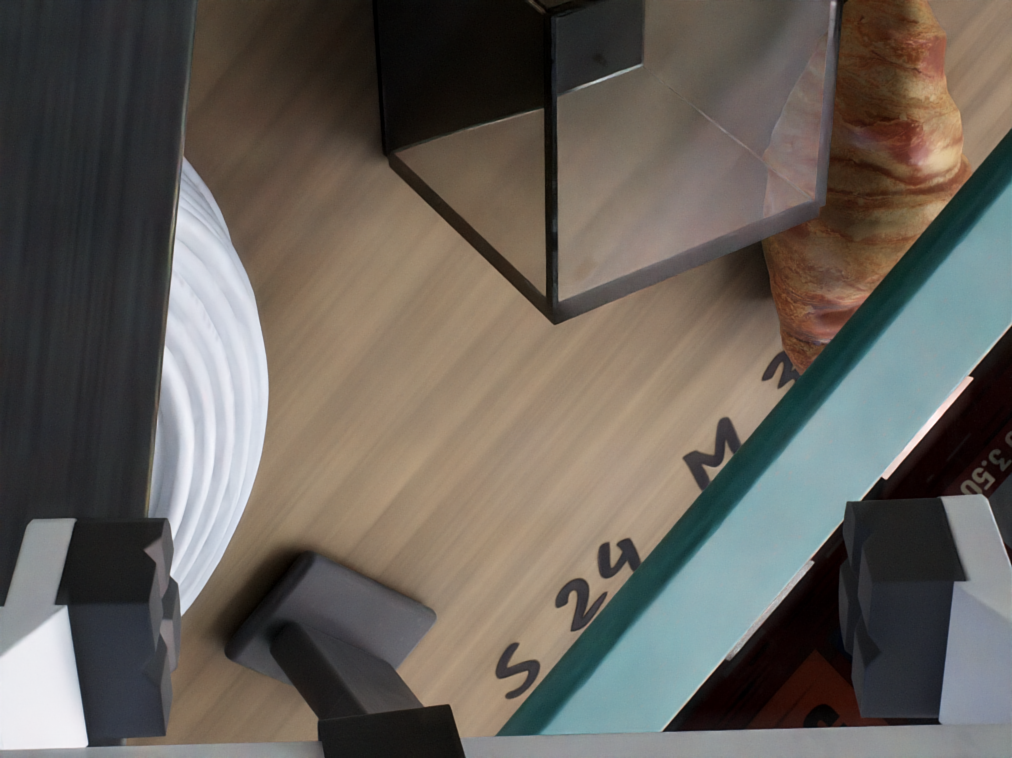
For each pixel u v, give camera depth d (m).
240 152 0.518
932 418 0.735
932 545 0.228
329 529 0.605
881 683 0.230
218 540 0.506
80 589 0.224
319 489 0.595
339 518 0.605
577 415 0.636
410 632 0.637
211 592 0.594
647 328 0.632
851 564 0.236
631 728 0.567
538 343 0.610
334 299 0.560
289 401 0.571
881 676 0.230
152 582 0.225
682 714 2.166
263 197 0.530
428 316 0.581
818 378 0.535
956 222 0.530
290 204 0.535
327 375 0.573
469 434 0.615
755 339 0.661
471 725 0.689
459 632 0.661
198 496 0.490
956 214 0.530
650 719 0.570
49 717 0.224
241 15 0.498
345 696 0.583
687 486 0.683
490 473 0.629
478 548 0.644
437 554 0.636
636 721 0.567
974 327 0.553
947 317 0.544
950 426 2.114
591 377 0.630
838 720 2.066
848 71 0.592
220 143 0.514
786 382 0.680
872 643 0.230
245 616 0.606
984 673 0.223
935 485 2.100
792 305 0.630
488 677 0.681
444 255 0.573
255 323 0.477
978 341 0.557
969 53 0.643
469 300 0.587
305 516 0.598
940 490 2.095
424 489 0.618
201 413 0.477
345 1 0.511
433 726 0.191
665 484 0.676
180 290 0.455
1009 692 0.220
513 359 0.608
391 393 0.590
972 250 0.535
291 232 0.540
